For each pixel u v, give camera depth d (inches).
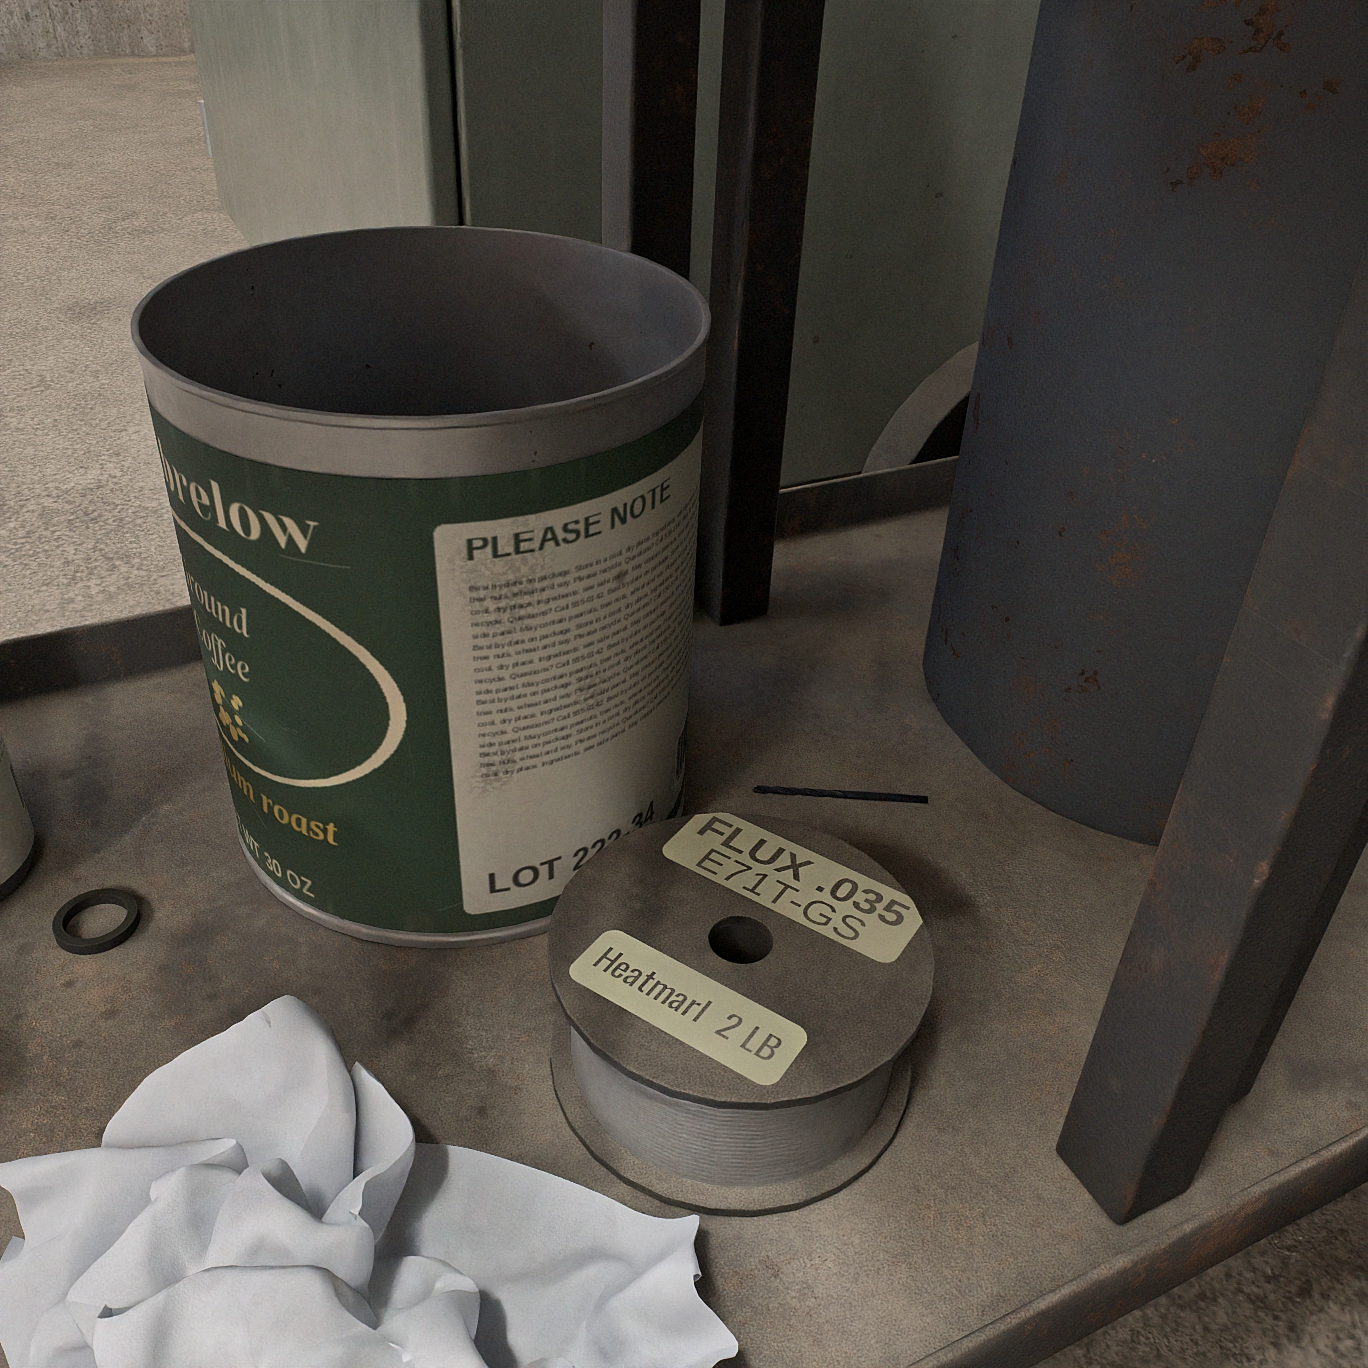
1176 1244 11.30
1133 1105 11.75
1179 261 12.98
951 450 25.12
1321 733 8.95
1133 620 15.07
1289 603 8.92
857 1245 12.18
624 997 12.22
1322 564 8.60
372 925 14.91
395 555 11.98
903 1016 12.18
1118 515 14.59
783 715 19.16
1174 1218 12.56
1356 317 7.97
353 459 11.44
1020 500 15.67
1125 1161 12.04
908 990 12.45
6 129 68.31
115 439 37.55
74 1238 11.11
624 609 13.46
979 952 15.36
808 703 19.44
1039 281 14.59
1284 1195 11.97
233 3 37.23
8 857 15.07
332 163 30.50
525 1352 10.95
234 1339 9.43
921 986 12.49
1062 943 15.54
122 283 48.85
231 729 14.43
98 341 43.85
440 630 12.50
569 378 16.87
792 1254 12.08
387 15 23.76
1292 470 8.65
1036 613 15.98
